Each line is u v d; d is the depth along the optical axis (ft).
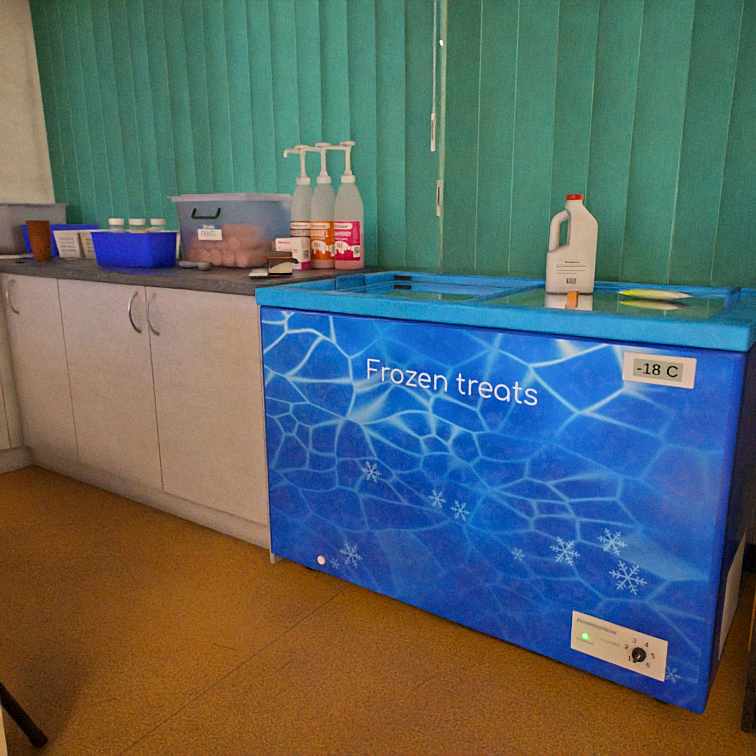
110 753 4.403
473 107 6.955
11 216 9.952
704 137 5.826
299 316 5.704
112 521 7.669
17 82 10.710
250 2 8.245
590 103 6.331
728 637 5.545
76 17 10.078
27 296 8.323
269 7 8.065
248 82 8.566
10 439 8.961
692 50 5.688
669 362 4.079
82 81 10.275
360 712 4.728
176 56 9.151
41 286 8.103
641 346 4.171
